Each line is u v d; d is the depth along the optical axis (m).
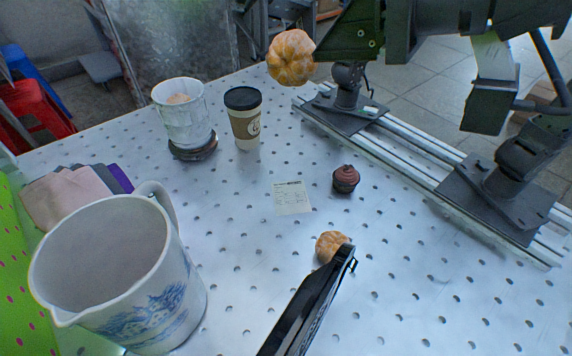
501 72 0.242
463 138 1.905
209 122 0.694
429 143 0.714
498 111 0.244
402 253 0.553
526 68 2.588
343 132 0.732
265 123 0.830
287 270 0.527
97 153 0.737
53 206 0.599
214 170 0.710
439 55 2.754
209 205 0.627
